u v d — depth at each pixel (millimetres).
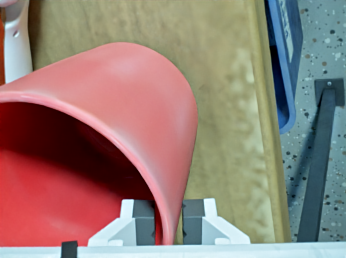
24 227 272
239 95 285
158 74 260
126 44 281
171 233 216
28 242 269
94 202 297
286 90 796
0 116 253
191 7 269
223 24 268
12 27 261
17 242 266
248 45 270
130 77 240
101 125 199
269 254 190
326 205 1251
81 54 261
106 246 198
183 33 278
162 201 208
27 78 222
